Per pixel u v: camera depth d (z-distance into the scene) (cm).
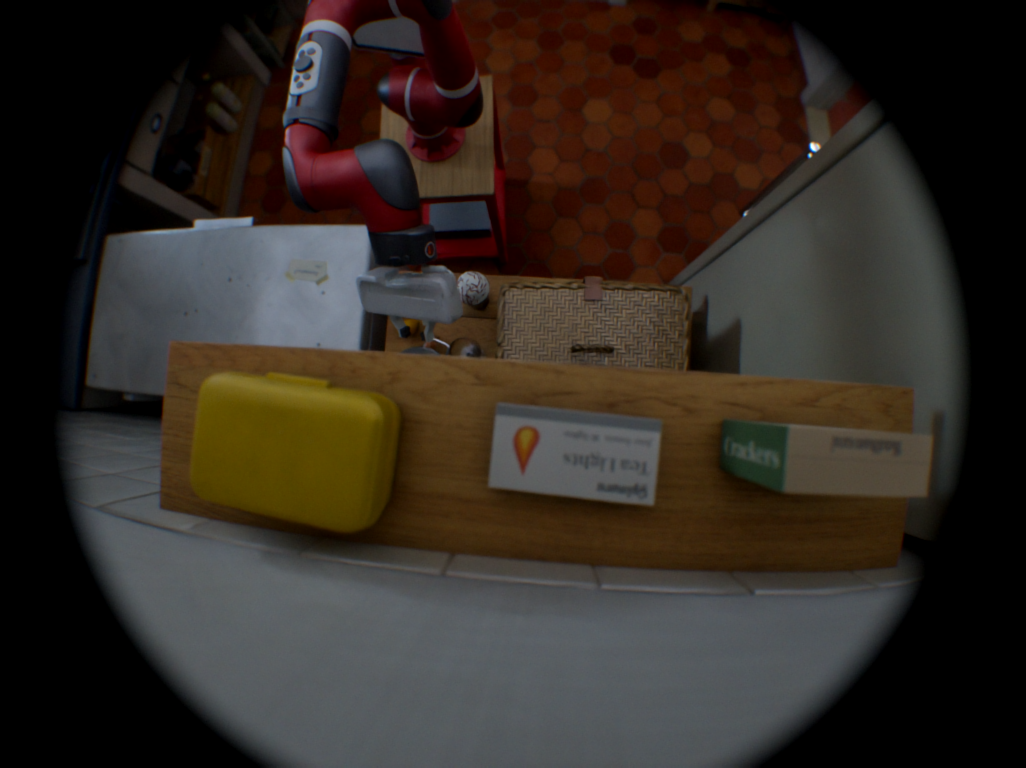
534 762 17.4
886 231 51.5
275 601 30.3
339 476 37.1
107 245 126.8
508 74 209.6
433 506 43.9
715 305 114.1
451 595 34.8
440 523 43.7
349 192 56.7
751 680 23.7
